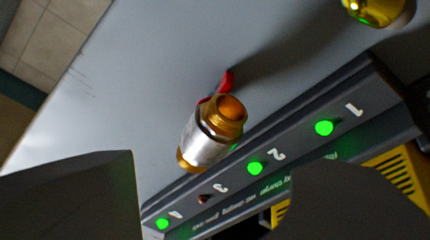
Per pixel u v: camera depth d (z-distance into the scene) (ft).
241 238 1.141
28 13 4.041
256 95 0.842
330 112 0.759
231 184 0.989
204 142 0.690
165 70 0.807
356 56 0.744
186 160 0.769
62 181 0.252
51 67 4.608
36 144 1.047
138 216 0.401
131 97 0.878
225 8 0.686
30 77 4.761
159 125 0.946
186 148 0.731
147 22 0.721
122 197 0.337
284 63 0.769
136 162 1.077
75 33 4.199
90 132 0.988
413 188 0.652
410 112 0.699
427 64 0.744
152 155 1.046
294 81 0.803
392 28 0.512
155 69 0.808
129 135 0.986
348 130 0.797
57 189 0.248
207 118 0.684
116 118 0.939
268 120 0.875
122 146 1.024
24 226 0.218
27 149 1.068
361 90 0.710
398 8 0.478
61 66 4.583
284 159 0.889
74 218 0.266
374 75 0.683
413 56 0.732
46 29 4.186
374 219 0.179
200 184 1.004
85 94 0.882
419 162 0.677
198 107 0.720
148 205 1.196
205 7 0.687
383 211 0.191
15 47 4.410
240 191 1.012
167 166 1.081
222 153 0.720
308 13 0.681
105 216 0.300
